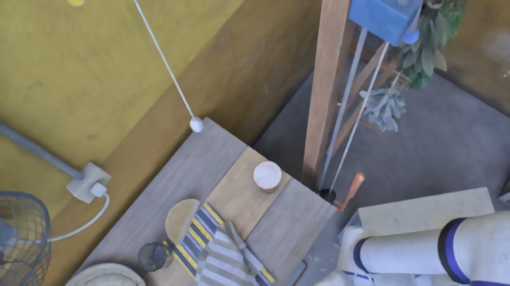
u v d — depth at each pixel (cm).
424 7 94.5
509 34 196.0
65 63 86.9
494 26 197.7
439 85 247.1
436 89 246.3
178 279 138.8
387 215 155.8
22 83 80.8
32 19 74.7
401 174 231.2
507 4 184.2
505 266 68.4
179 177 149.0
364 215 155.9
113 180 130.0
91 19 86.0
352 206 226.1
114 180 130.5
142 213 145.3
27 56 78.3
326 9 73.3
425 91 246.0
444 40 96.6
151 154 141.0
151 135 133.7
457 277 81.7
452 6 106.4
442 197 157.7
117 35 95.0
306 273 215.9
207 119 155.5
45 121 91.6
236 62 155.5
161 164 151.7
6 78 77.2
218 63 144.0
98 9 86.1
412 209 156.4
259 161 150.7
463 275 80.0
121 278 138.6
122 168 130.4
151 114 126.5
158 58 113.2
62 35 82.2
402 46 99.7
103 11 87.5
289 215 144.9
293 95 246.1
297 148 236.0
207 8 119.2
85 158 111.4
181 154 151.6
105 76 99.5
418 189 228.7
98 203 130.3
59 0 77.2
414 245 94.0
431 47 95.2
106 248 141.8
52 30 79.6
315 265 217.1
